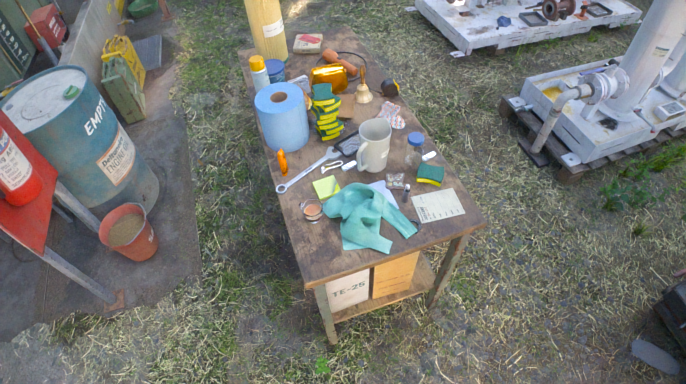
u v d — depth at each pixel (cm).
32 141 148.8
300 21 356.0
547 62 298.1
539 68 293.1
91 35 276.4
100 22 303.0
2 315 183.8
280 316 181.3
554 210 209.4
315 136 135.9
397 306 181.3
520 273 187.5
